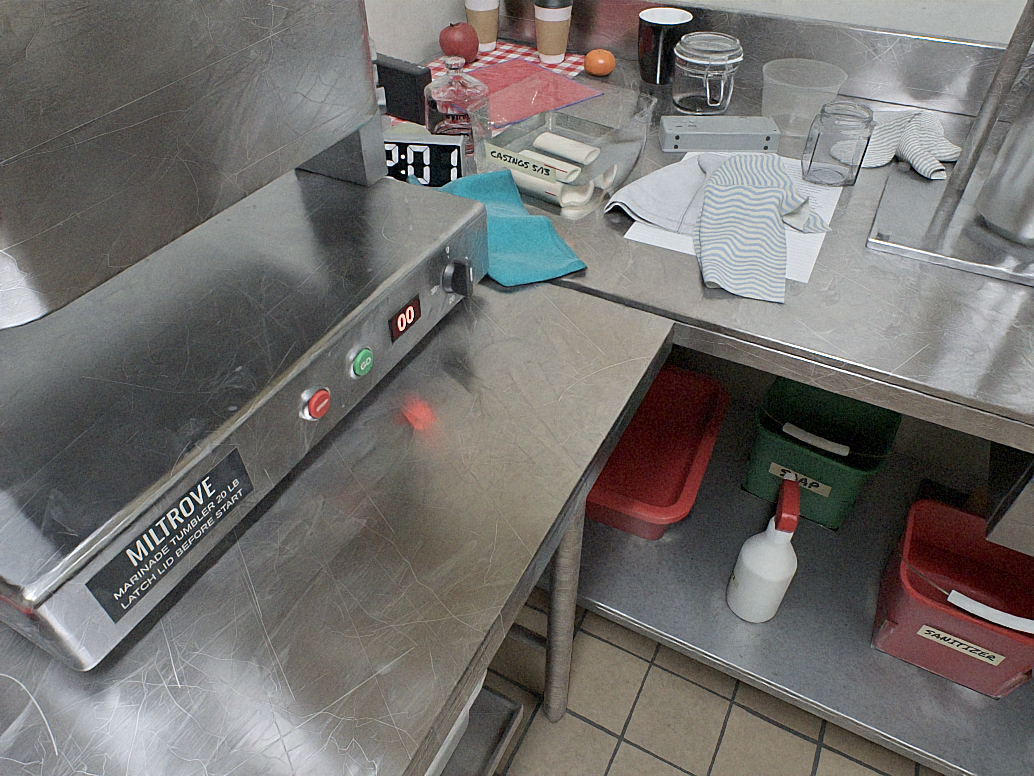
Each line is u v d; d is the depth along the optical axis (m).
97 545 0.409
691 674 1.370
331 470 0.575
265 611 0.483
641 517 1.229
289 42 0.470
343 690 0.443
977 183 0.899
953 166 0.960
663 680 1.362
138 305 0.572
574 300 0.742
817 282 0.763
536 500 0.551
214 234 0.652
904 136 0.941
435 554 0.516
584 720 1.308
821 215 0.866
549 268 0.774
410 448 0.592
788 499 1.061
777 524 1.056
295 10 0.466
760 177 0.912
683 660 1.391
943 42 1.040
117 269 0.411
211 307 0.570
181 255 0.626
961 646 1.062
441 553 0.516
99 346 0.535
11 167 0.343
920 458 1.522
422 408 0.626
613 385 0.646
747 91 1.161
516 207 0.877
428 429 0.607
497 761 1.140
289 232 0.654
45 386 0.502
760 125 0.994
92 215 0.387
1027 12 0.756
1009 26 1.014
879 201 0.872
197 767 0.411
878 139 0.985
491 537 0.526
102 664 0.457
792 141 1.021
